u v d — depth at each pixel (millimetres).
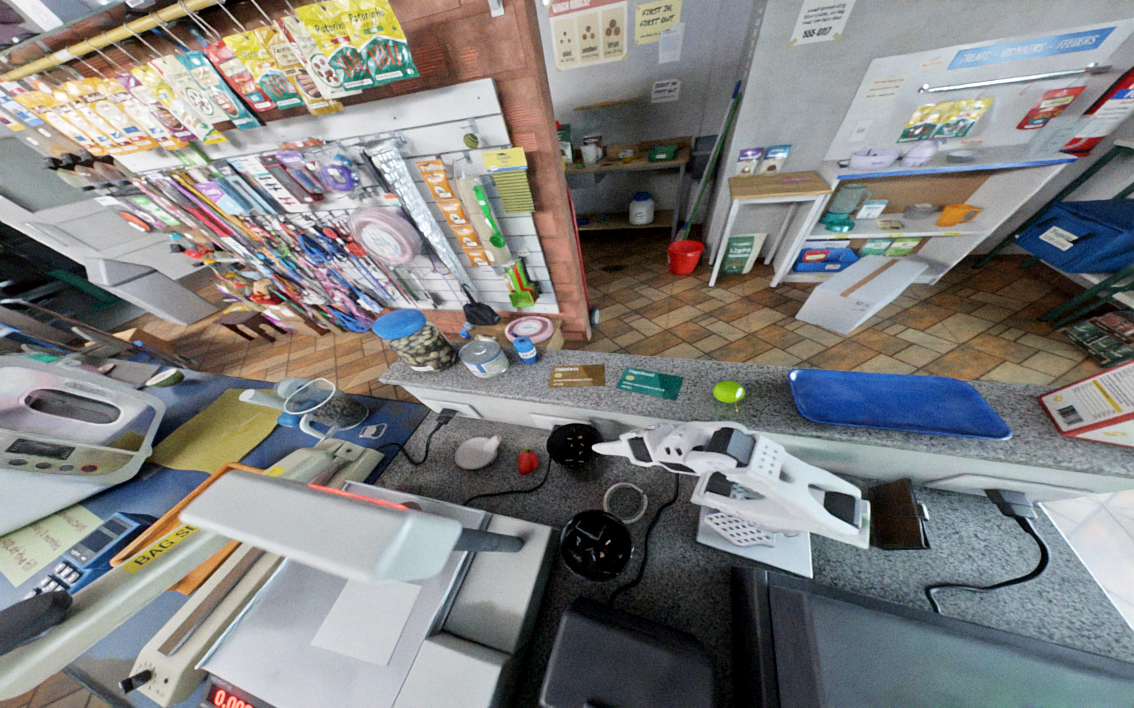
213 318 3206
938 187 1856
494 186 1238
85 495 596
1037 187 1516
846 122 1699
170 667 375
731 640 359
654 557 430
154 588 347
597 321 2179
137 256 3434
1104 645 320
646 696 258
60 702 1045
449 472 572
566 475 537
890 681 214
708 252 2585
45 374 639
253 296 2141
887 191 1929
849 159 1695
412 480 570
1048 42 1337
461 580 373
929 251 2101
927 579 375
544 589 405
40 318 3759
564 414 519
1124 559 955
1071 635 327
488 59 928
